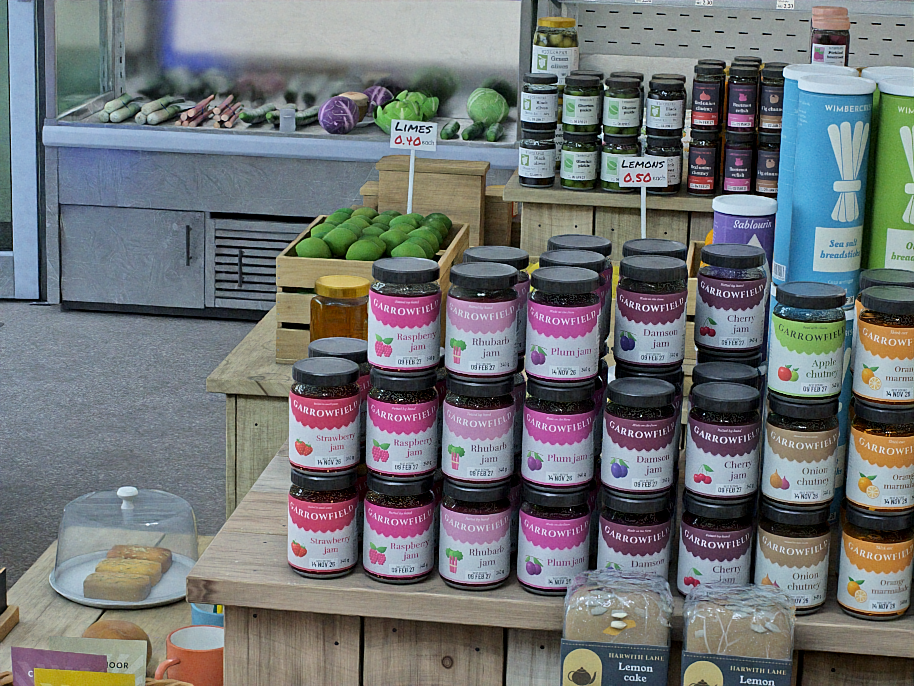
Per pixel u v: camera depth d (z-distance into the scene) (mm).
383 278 2181
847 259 2384
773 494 2178
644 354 2233
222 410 6088
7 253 7146
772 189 4279
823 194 2364
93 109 7291
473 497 2214
